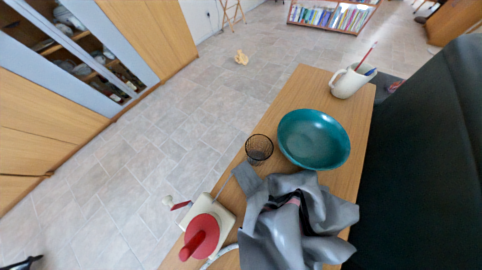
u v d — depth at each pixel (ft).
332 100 1.258
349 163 0.937
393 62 4.498
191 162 3.162
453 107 0.645
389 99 1.320
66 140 3.205
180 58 4.881
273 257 0.681
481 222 0.389
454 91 0.677
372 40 5.373
